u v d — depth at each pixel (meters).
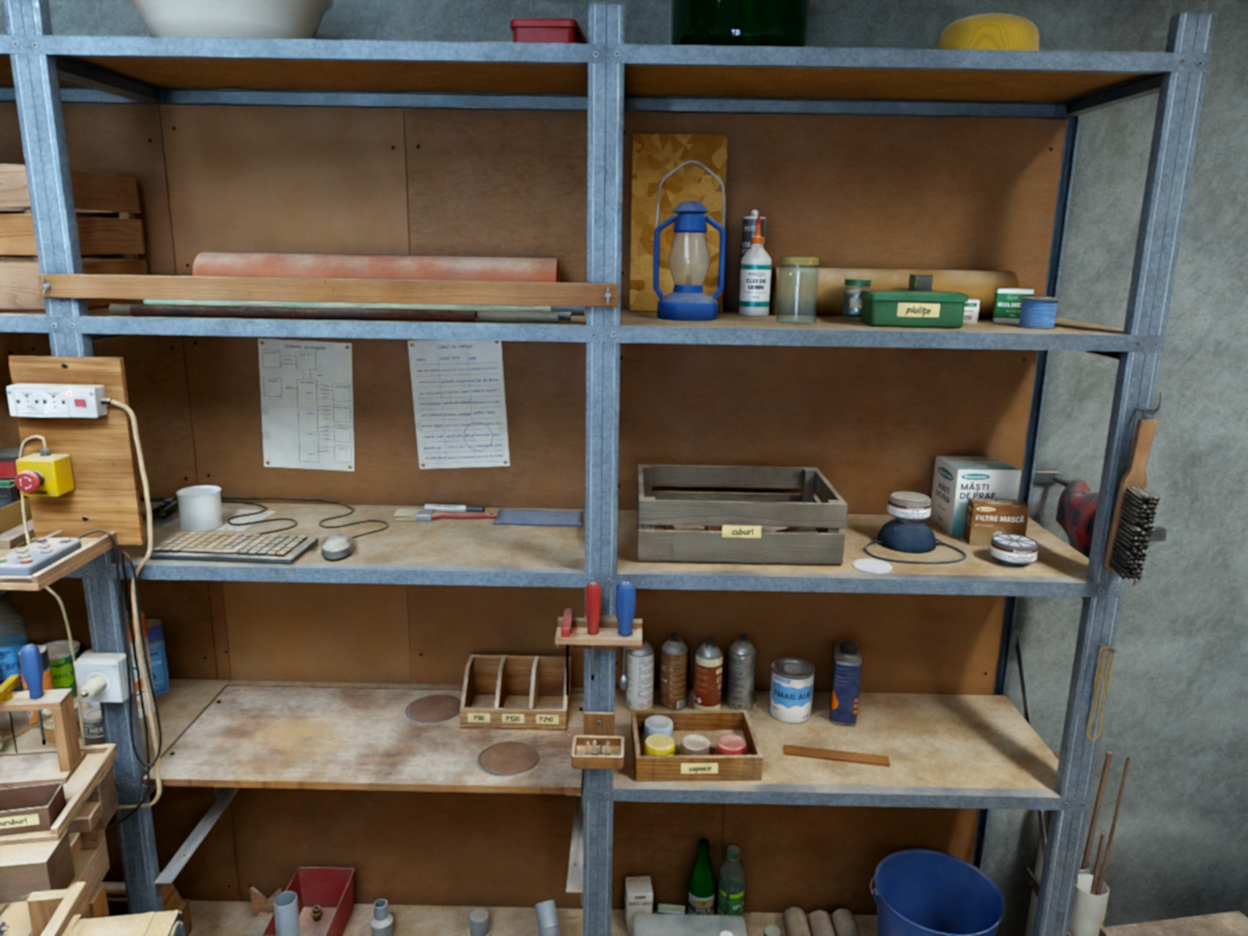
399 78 1.708
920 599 2.146
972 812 2.285
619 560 1.766
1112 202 1.951
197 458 2.080
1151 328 1.571
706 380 2.024
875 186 1.919
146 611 2.175
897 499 1.854
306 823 2.313
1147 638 2.197
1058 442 2.081
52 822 1.473
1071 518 1.919
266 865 2.345
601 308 1.573
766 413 2.041
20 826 1.454
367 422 2.055
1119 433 1.617
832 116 1.886
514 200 1.934
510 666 2.130
